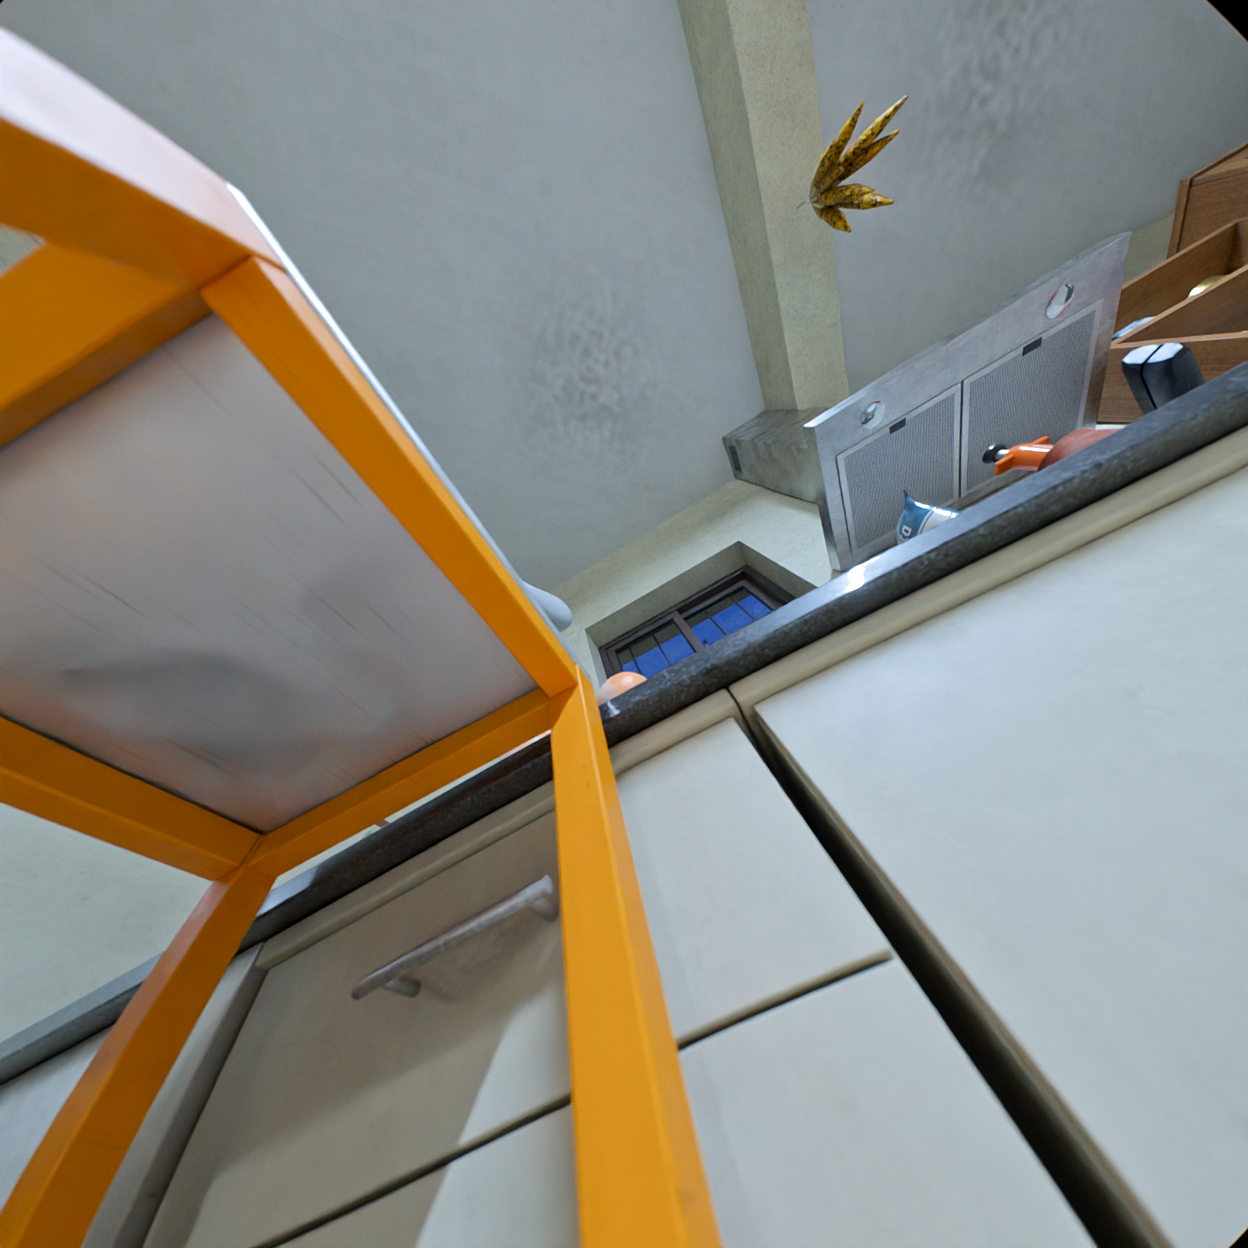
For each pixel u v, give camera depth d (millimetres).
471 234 1576
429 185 1502
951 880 224
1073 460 345
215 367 238
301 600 309
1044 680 274
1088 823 218
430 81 1397
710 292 1790
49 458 247
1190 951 178
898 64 1575
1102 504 338
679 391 1952
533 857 360
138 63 1290
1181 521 311
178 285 197
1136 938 187
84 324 199
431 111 1426
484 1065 268
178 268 181
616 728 385
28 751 317
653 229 1659
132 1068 289
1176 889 191
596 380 1867
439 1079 276
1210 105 1798
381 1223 241
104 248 154
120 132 147
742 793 308
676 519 2205
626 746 384
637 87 1480
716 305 1816
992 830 231
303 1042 346
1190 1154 148
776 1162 188
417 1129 263
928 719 287
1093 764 233
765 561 1541
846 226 1314
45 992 659
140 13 1246
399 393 1770
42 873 711
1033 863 216
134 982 448
